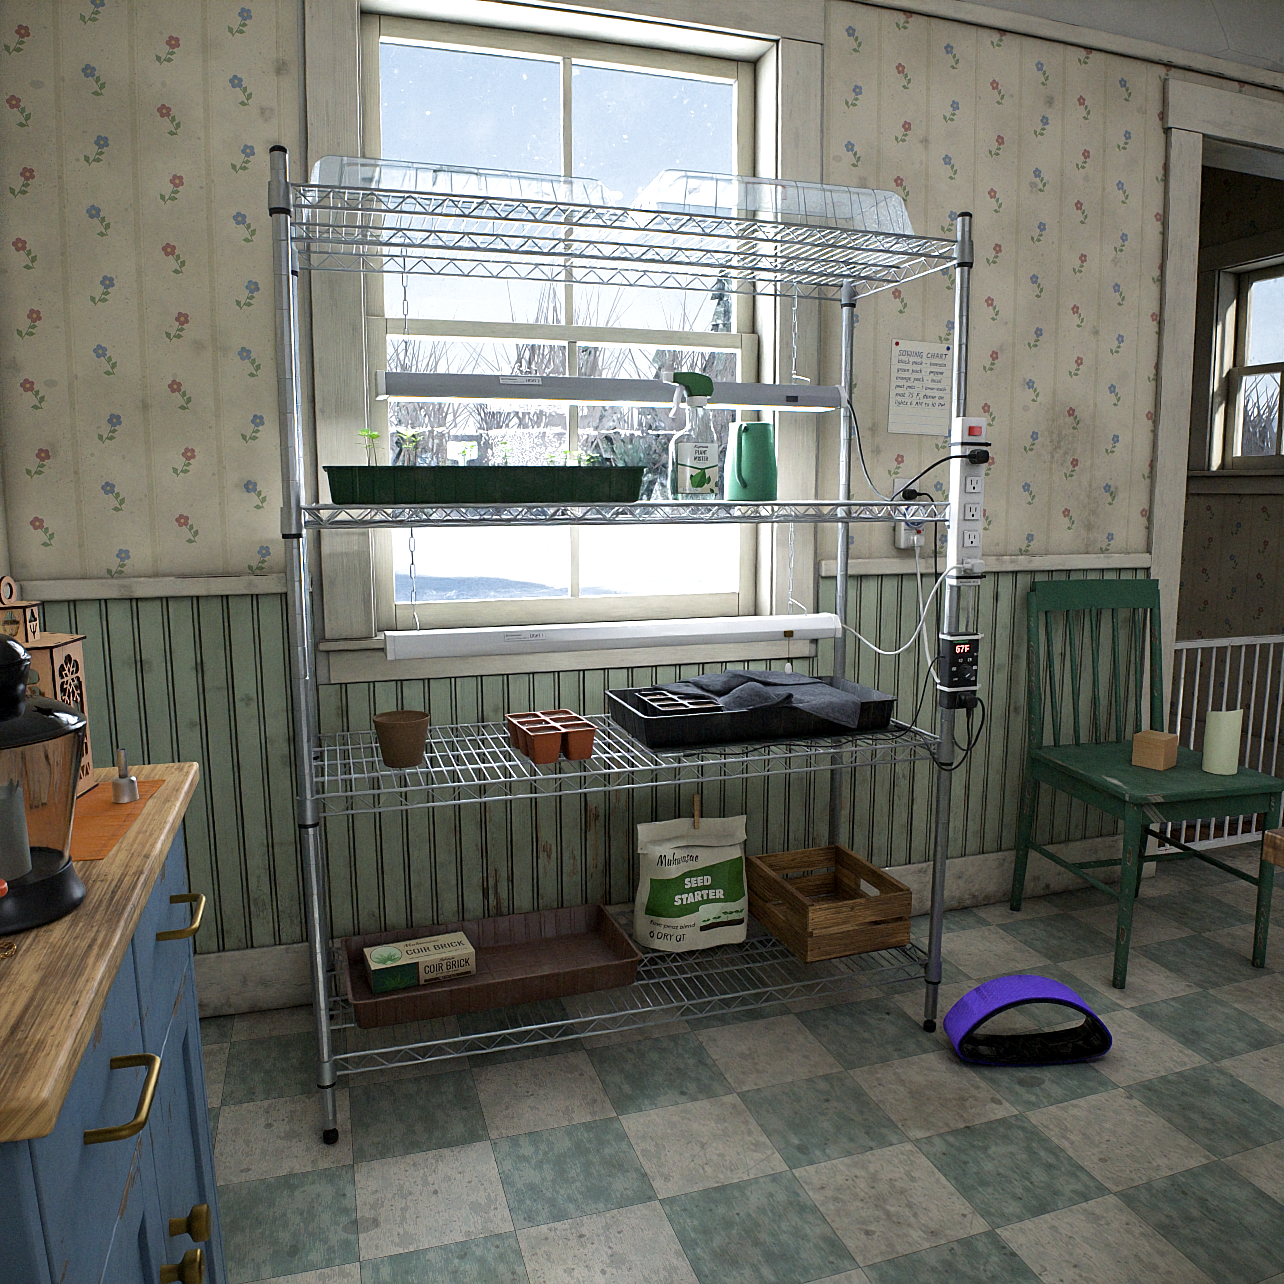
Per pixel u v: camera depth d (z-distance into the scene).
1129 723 2.713
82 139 1.776
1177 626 4.155
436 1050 1.950
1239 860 2.924
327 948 2.037
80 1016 0.553
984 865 2.616
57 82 1.749
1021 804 2.543
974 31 2.291
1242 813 2.183
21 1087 0.480
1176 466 2.627
